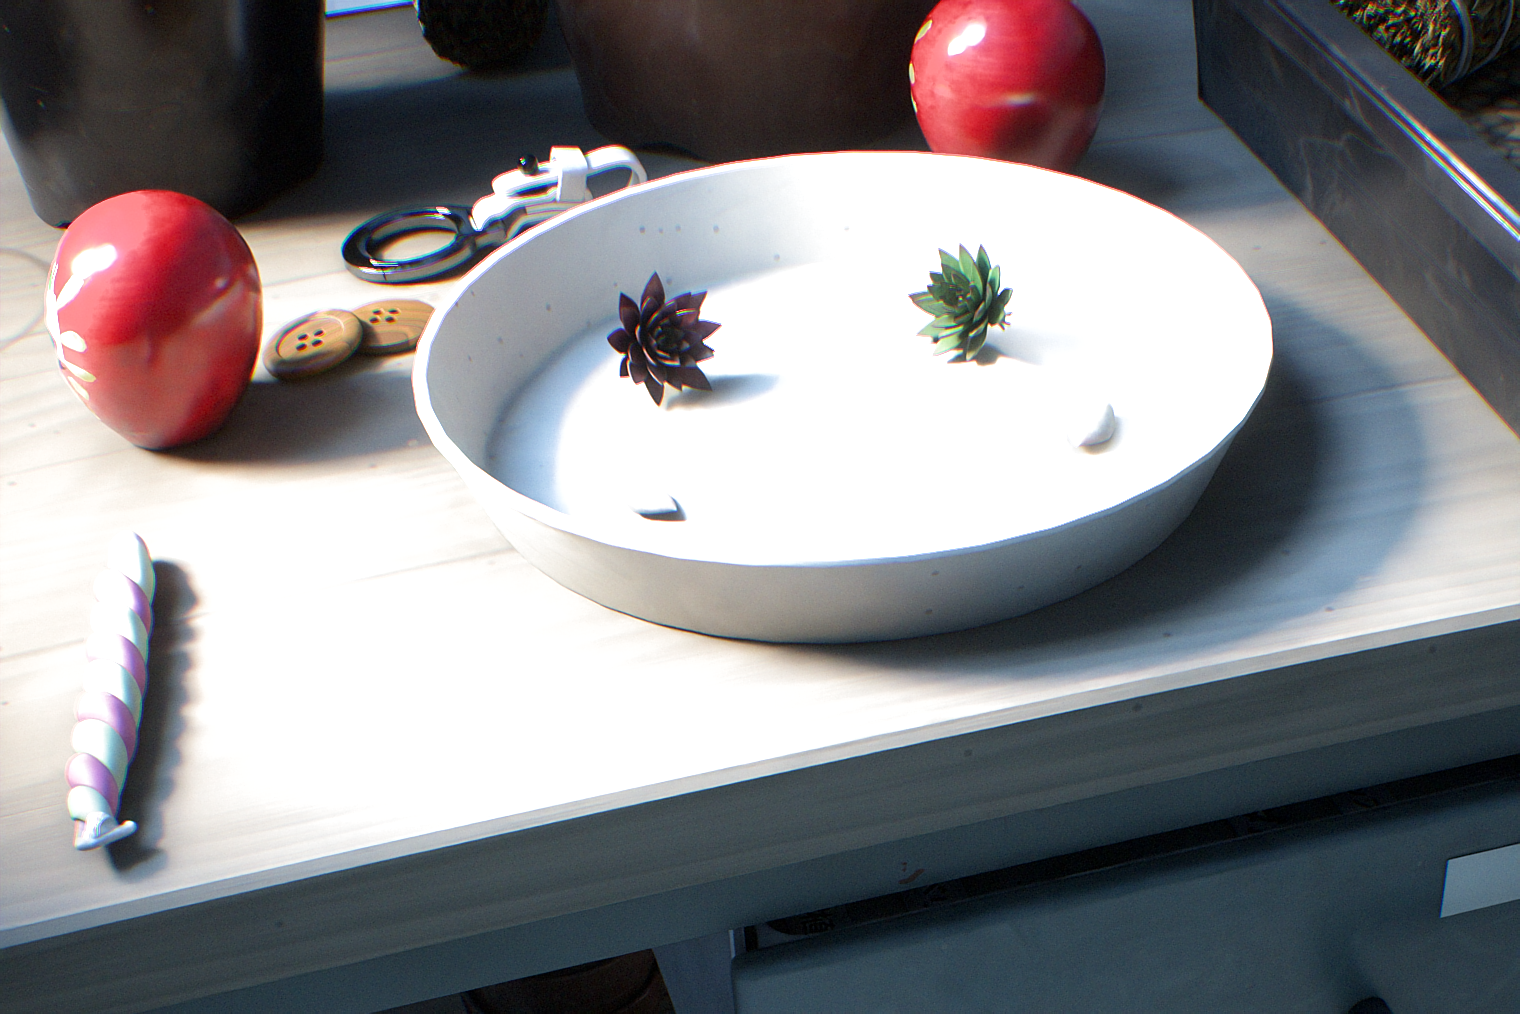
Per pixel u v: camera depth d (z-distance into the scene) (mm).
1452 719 532
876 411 526
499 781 442
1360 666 470
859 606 458
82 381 509
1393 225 544
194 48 572
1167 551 489
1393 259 551
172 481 520
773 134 616
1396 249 547
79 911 420
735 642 470
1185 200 601
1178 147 624
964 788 460
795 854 458
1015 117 571
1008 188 561
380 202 614
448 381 510
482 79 669
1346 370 540
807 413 526
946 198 566
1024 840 518
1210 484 507
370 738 452
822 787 450
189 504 513
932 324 538
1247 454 515
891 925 514
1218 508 500
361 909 436
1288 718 473
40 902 422
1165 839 656
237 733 455
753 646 469
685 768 443
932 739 451
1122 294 551
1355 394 532
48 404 547
